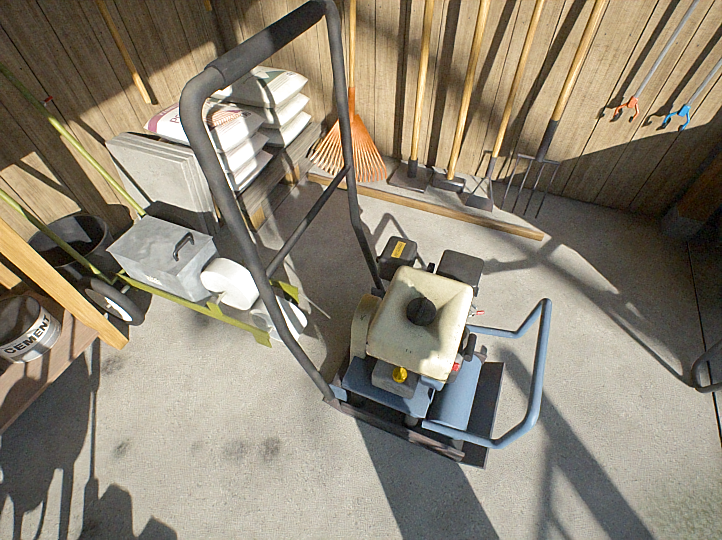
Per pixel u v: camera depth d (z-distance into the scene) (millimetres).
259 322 1350
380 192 1907
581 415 1227
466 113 1653
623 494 1084
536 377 823
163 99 1797
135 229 1328
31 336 1179
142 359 1376
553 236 1747
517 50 1522
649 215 1803
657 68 1389
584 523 1041
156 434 1207
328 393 1041
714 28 1255
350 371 1124
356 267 1644
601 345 1387
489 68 1610
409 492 1094
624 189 1760
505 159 1883
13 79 1156
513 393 1277
